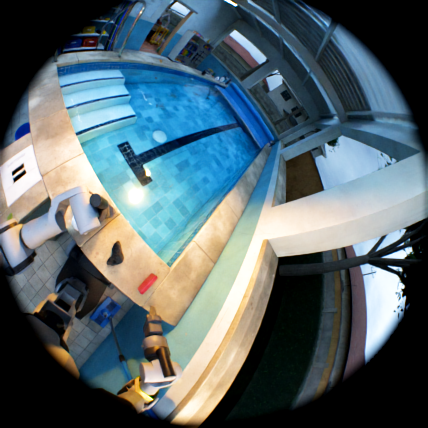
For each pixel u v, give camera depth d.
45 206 0.347
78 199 0.215
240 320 0.458
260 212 1.193
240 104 3.252
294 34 0.933
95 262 0.434
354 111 1.130
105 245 0.496
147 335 0.269
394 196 0.265
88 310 0.593
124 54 0.757
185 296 0.701
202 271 0.850
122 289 0.480
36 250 0.461
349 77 0.708
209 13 1.400
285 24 0.804
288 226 0.795
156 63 1.146
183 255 0.795
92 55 0.442
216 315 0.546
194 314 0.618
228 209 1.250
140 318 0.775
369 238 0.412
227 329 0.441
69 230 0.379
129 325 0.732
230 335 0.404
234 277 0.728
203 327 0.508
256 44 2.507
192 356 0.362
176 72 1.592
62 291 0.294
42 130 0.268
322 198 0.748
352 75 0.615
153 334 0.277
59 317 0.166
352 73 0.585
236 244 1.015
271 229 0.892
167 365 0.170
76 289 0.439
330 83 1.356
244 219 1.280
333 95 1.363
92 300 0.663
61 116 0.360
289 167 4.978
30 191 0.234
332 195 0.690
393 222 0.274
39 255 0.475
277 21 0.810
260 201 1.382
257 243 0.868
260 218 1.109
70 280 0.447
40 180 0.287
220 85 2.814
